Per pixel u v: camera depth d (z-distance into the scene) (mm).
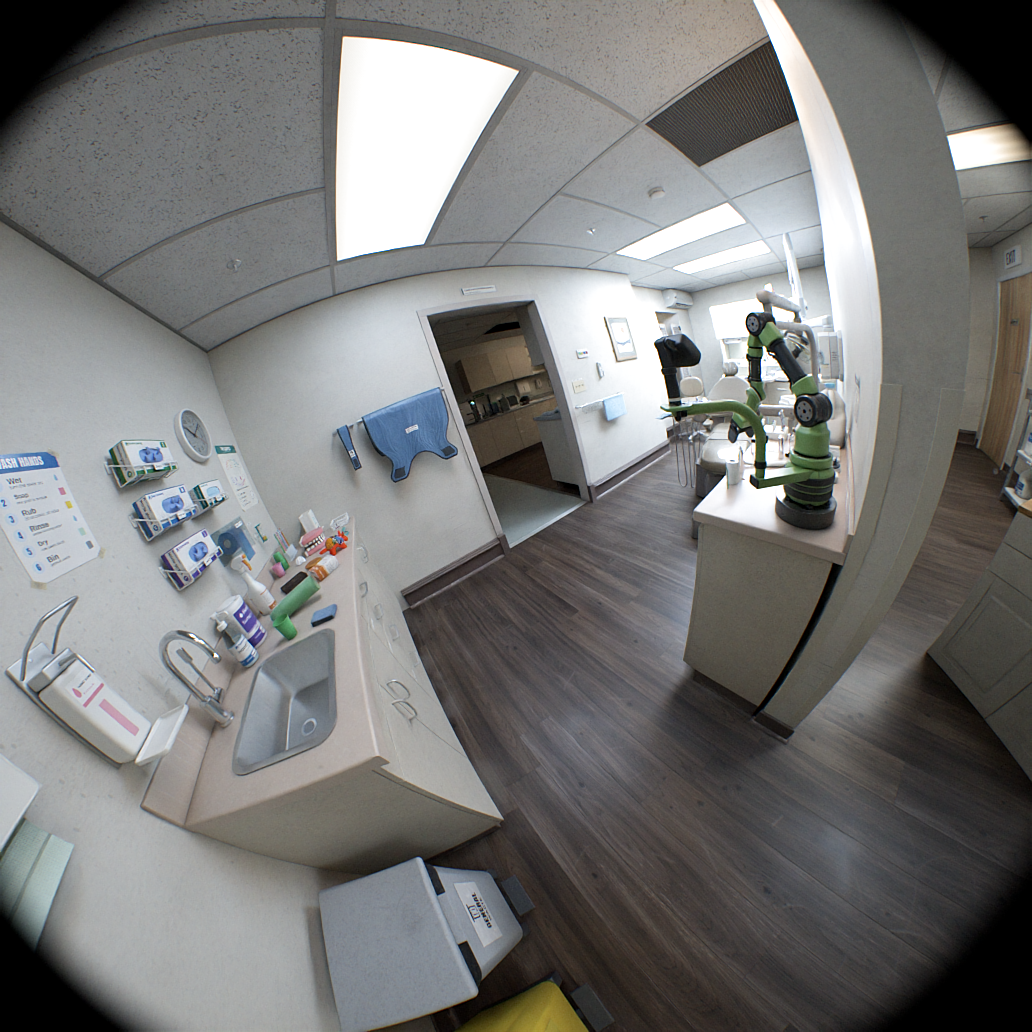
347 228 799
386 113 298
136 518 412
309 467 1624
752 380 543
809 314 2039
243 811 217
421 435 1849
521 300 2016
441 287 1706
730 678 772
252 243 569
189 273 476
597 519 2550
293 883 231
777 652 565
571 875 457
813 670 449
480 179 749
